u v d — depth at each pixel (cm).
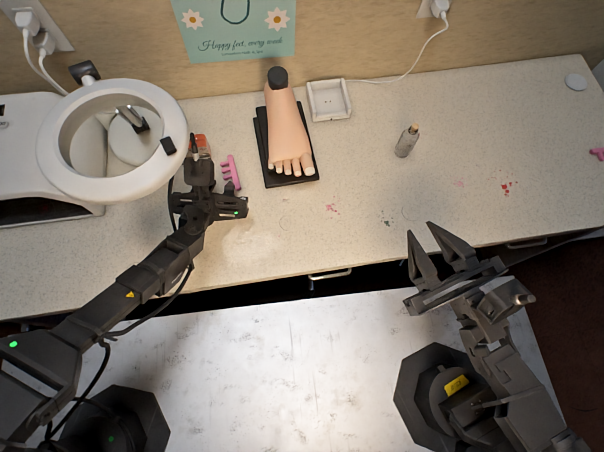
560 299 142.3
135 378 71.3
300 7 69.6
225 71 81.3
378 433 68.9
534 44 90.2
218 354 73.3
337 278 142.7
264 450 67.4
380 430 69.1
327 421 69.4
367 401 70.9
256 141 83.0
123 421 61.6
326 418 69.6
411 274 51.1
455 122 86.6
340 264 72.7
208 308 137.0
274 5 68.2
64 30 66.4
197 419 68.9
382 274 143.8
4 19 63.1
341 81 85.5
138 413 68.3
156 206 76.2
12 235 73.0
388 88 89.9
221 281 70.7
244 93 88.0
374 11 73.2
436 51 86.5
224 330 75.0
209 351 73.5
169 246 54.3
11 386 33.5
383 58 85.6
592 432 125.5
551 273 146.1
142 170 38.8
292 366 72.8
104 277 70.4
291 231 75.0
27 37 60.9
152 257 51.3
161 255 52.0
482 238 75.7
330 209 77.1
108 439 60.4
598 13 84.5
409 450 68.1
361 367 73.2
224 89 86.4
